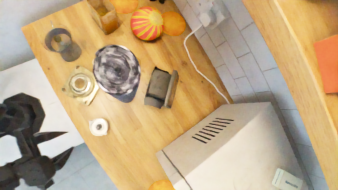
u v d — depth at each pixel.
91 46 0.539
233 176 0.355
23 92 0.611
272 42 0.181
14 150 0.577
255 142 0.383
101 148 0.517
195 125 0.604
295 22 0.157
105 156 0.518
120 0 0.582
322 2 0.184
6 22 0.450
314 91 0.164
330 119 0.163
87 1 0.426
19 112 0.536
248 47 0.464
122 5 0.583
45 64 0.487
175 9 0.652
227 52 0.560
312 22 0.169
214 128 0.475
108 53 0.219
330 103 0.164
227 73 0.628
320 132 0.181
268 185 0.386
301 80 0.173
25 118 0.543
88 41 0.537
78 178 1.233
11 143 0.576
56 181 1.177
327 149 0.183
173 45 0.632
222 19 0.449
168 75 0.510
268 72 0.447
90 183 1.257
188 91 0.632
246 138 0.375
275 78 0.435
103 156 0.516
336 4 0.197
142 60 0.590
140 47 0.592
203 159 0.348
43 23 0.494
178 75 0.570
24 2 0.431
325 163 0.195
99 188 1.274
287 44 0.166
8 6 0.409
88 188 1.247
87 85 0.495
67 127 0.654
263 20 0.176
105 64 0.213
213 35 0.574
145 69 0.590
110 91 0.220
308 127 0.195
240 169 0.363
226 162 0.353
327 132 0.172
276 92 0.458
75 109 0.505
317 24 0.172
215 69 0.679
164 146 0.583
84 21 0.538
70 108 0.500
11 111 0.504
